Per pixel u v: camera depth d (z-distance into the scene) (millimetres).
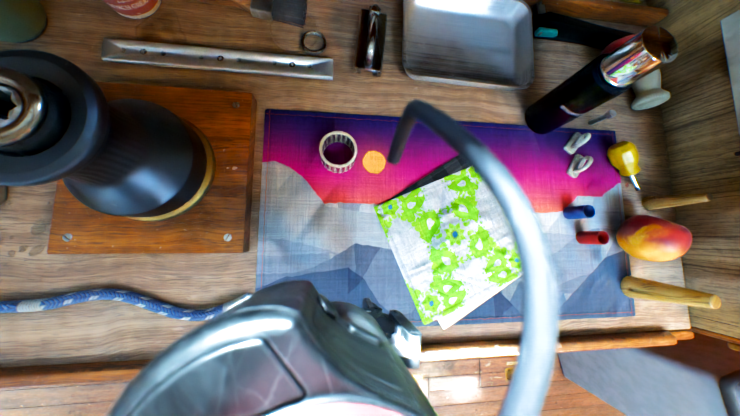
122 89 304
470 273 352
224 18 353
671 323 393
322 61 354
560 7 413
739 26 350
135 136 223
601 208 397
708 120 383
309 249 332
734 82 353
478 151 54
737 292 353
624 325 382
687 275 404
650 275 397
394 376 76
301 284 97
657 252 338
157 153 240
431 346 333
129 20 336
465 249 355
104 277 299
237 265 320
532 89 407
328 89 362
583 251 384
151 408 53
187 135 266
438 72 387
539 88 409
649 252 343
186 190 271
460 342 345
